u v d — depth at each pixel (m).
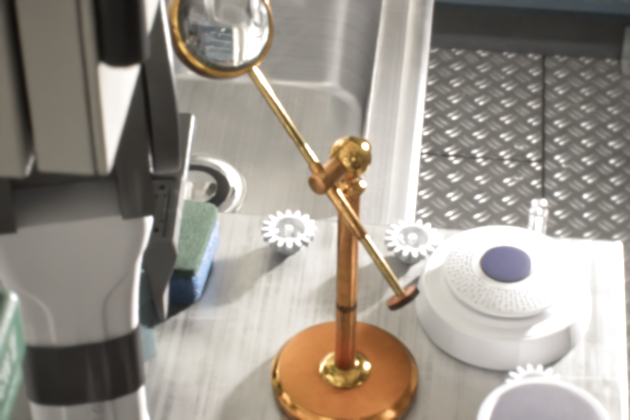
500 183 2.534
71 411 0.706
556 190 2.524
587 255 1.130
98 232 0.652
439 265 1.089
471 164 2.565
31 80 0.363
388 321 1.084
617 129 2.627
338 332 1.010
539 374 1.031
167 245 0.982
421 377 1.050
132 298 0.680
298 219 1.129
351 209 0.914
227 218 1.153
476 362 1.055
